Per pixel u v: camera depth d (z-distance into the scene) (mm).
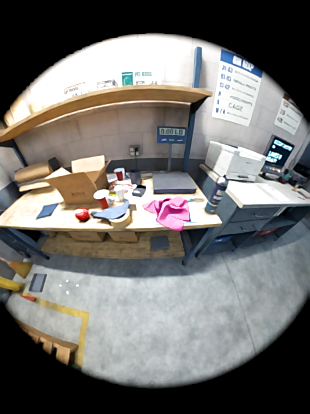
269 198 543
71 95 371
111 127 721
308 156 1907
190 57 361
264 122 621
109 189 663
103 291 882
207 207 537
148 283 970
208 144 851
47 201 674
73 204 631
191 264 1112
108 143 816
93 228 485
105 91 369
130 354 486
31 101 406
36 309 597
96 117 645
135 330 639
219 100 565
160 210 508
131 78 362
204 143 846
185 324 669
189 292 887
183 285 944
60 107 394
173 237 1172
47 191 808
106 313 728
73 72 366
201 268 1068
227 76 420
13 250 845
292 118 502
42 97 420
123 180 874
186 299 838
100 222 513
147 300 844
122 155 909
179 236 1181
